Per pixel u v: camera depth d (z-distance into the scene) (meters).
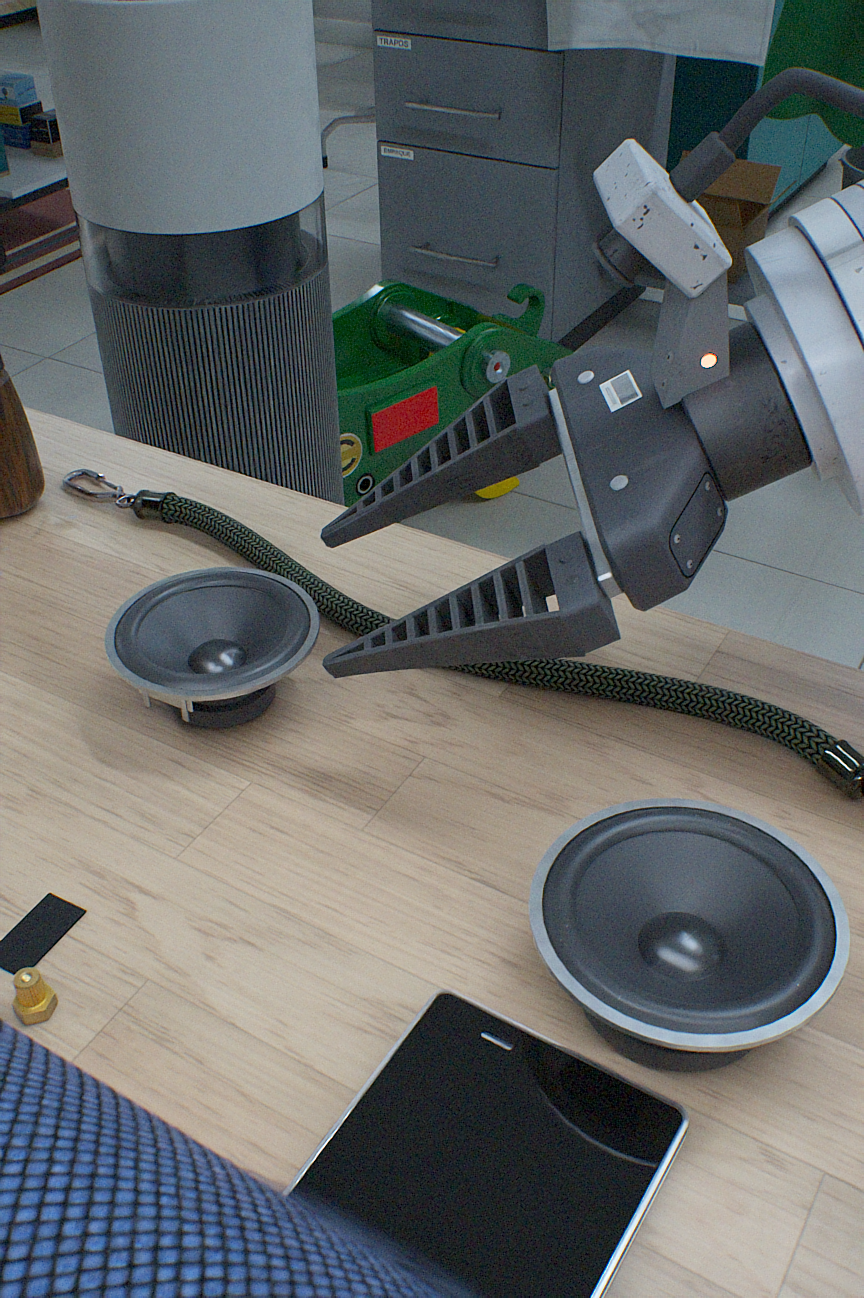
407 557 0.553
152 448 0.635
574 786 0.439
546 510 2.177
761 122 2.833
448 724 0.466
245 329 1.171
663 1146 0.322
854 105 0.337
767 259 0.374
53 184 3.122
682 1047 0.313
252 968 0.379
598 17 2.007
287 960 0.382
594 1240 0.303
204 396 1.199
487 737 0.460
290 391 1.232
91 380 2.607
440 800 0.435
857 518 2.145
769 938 0.346
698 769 0.445
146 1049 0.357
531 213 2.379
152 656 0.451
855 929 0.387
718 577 2.012
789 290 0.363
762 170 2.608
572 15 2.028
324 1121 0.339
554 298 2.476
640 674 0.468
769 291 0.376
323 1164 0.320
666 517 0.373
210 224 1.100
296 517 0.581
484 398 0.470
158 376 1.194
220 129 1.055
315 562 0.551
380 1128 0.328
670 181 0.362
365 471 1.877
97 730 0.466
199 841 0.421
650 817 0.371
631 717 0.467
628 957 0.347
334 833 0.423
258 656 0.457
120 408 1.257
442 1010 0.357
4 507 0.571
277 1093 0.346
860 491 0.377
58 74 1.062
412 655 0.407
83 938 0.389
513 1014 0.365
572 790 0.438
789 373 0.374
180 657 0.464
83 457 0.628
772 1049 0.354
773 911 0.352
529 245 2.419
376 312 2.042
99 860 0.415
